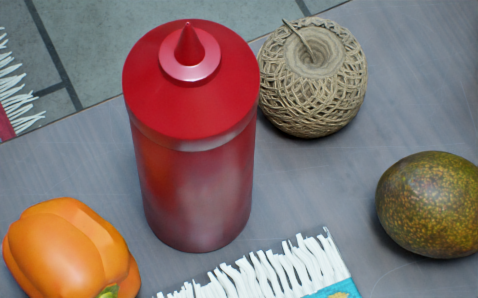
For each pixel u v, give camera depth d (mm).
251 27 1802
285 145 828
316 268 784
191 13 1813
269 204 807
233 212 746
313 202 808
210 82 619
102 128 833
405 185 736
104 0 1823
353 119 838
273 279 778
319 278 781
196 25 647
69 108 1735
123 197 809
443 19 877
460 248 746
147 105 626
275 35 791
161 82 621
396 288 780
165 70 614
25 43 1786
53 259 708
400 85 851
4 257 742
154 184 704
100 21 1805
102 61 1772
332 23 797
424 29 873
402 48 866
